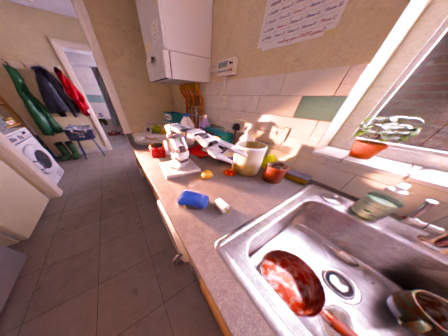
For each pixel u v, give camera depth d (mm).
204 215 389
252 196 473
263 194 485
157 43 737
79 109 2204
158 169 628
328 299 331
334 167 510
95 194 1540
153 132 1282
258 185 536
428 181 354
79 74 3400
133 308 722
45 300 739
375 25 343
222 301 224
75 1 870
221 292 235
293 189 519
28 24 1581
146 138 1019
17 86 1700
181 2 631
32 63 1735
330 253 433
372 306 322
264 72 607
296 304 318
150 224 1202
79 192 1562
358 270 391
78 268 880
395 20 319
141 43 1144
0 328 647
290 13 466
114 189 1633
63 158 2264
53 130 2125
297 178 559
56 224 1170
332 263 406
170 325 672
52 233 1094
